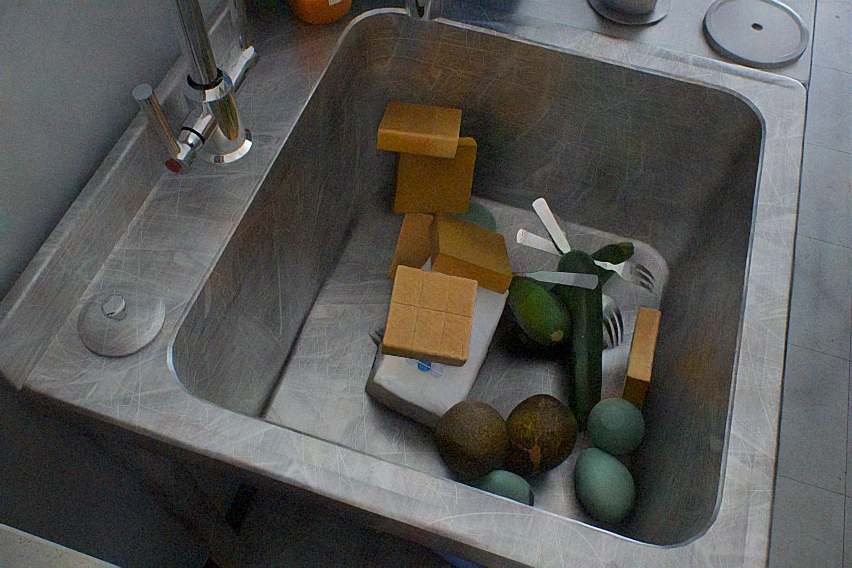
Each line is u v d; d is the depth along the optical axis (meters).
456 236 0.849
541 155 0.920
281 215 0.754
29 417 0.689
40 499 0.744
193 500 0.870
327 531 1.212
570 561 0.521
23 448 0.693
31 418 0.692
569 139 0.886
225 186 0.683
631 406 0.794
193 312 0.627
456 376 0.800
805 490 1.476
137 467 0.729
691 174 0.867
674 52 0.791
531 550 0.524
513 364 0.891
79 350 0.594
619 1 0.823
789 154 0.723
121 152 0.622
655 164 0.875
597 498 0.762
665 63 0.785
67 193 0.651
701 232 0.865
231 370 0.734
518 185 0.973
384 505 0.537
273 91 0.747
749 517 0.542
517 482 0.762
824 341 1.650
